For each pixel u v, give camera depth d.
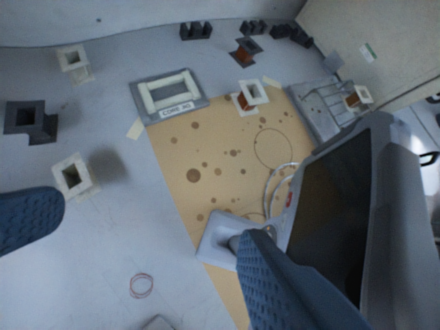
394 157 0.072
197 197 0.302
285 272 0.051
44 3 0.252
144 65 0.345
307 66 0.489
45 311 0.199
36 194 0.071
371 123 0.091
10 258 0.204
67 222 0.234
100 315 0.212
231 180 0.326
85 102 0.291
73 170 0.238
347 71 0.471
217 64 0.395
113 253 0.242
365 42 0.396
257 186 0.337
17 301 0.196
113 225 0.254
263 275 0.056
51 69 0.288
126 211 0.266
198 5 0.381
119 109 0.307
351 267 0.071
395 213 0.062
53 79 0.284
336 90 0.492
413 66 0.341
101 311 0.214
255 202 0.327
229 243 0.255
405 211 0.061
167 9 0.356
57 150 0.256
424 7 0.310
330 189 0.112
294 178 0.168
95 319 0.209
